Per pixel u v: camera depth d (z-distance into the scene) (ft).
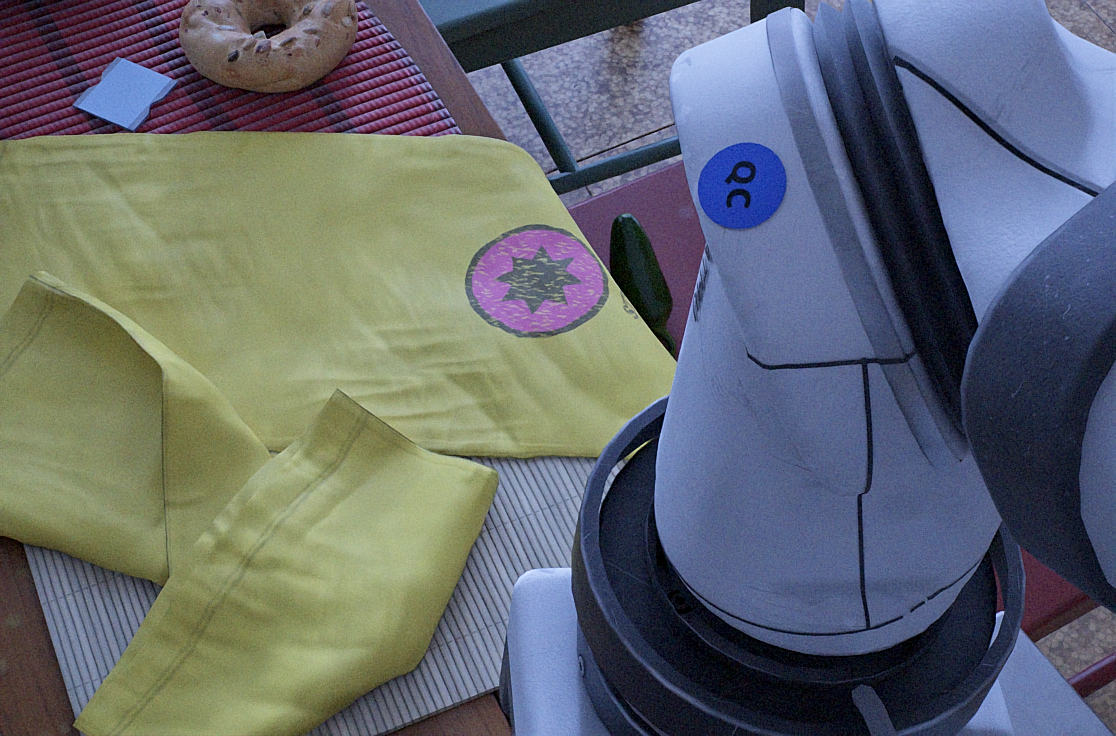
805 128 0.668
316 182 2.887
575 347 2.689
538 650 0.996
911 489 0.783
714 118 0.688
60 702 2.405
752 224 0.666
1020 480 0.597
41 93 3.027
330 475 2.558
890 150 0.661
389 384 2.659
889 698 0.890
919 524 0.805
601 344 2.691
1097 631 5.109
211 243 2.821
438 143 2.929
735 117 0.683
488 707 2.388
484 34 4.599
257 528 2.472
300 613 2.398
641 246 3.844
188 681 2.389
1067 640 5.095
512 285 2.765
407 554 2.438
